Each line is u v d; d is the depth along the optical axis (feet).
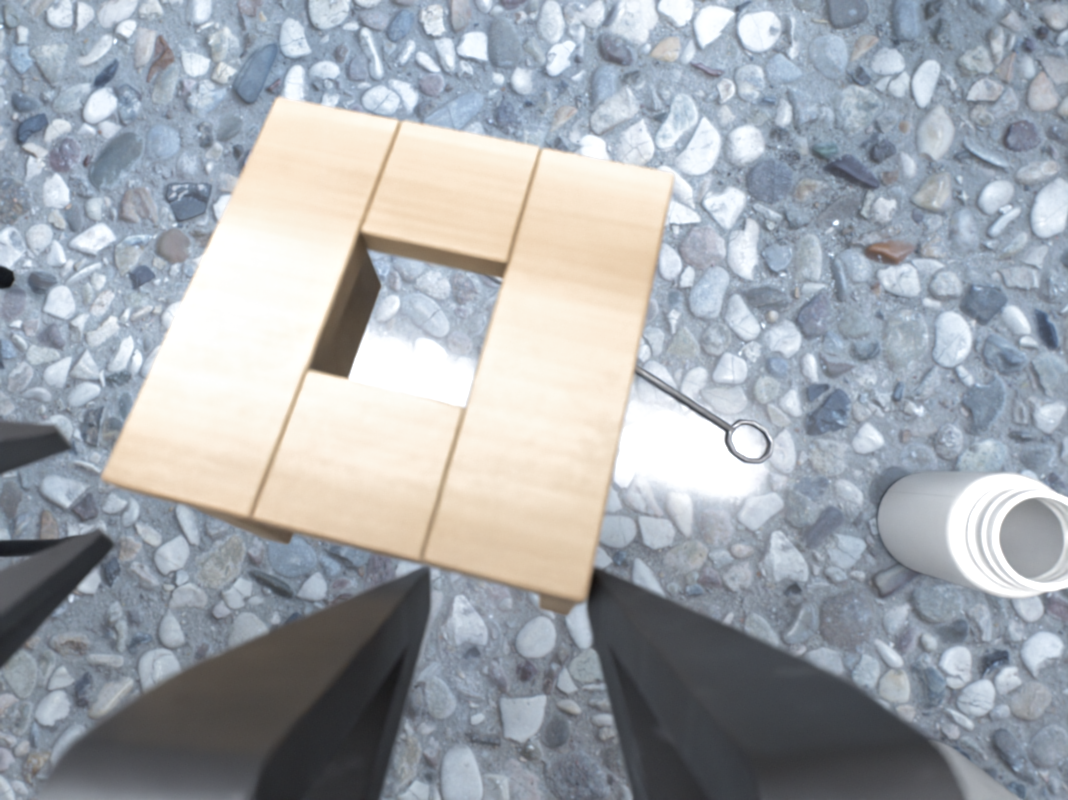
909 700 1.081
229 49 1.277
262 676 0.275
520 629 1.134
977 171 1.156
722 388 1.150
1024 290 1.131
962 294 1.138
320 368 0.475
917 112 1.173
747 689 0.268
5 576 0.362
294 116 0.523
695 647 0.313
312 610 1.162
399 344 1.197
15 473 1.224
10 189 1.280
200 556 1.185
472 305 1.195
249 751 0.220
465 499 0.422
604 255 0.479
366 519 0.419
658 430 1.151
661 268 1.178
